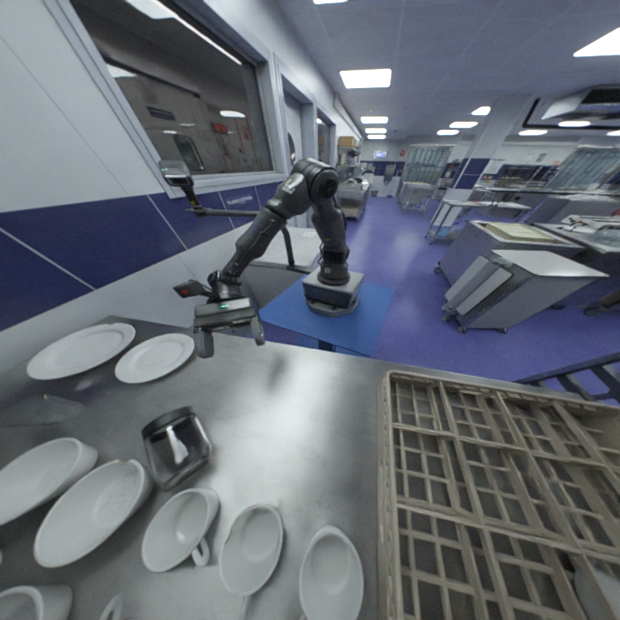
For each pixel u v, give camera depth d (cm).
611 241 145.6
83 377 48.7
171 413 36.4
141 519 29.8
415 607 23.5
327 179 28.8
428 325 174.8
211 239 111.9
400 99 293.5
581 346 158.0
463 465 30.5
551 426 39.2
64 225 56.4
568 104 289.3
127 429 39.6
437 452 37.6
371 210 613.6
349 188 414.6
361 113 379.2
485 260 131.3
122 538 28.2
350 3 121.2
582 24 152.7
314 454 36.9
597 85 260.5
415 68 199.4
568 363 143.8
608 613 20.8
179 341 57.8
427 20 133.5
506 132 327.3
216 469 34.8
